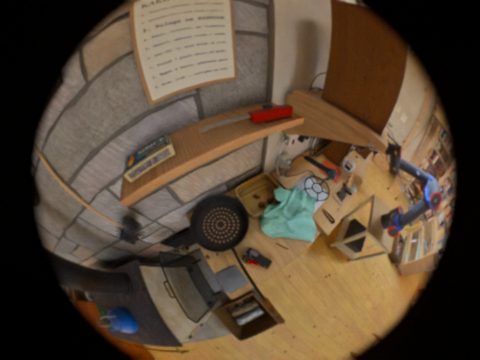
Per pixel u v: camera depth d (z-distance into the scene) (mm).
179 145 229
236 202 551
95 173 169
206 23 102
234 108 339
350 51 103
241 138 231
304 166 761
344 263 862
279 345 346
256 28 158
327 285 755
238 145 239
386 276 463
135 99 161
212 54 175
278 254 427
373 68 86
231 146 231
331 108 256
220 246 457
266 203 568
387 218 478
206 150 212
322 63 317
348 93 198
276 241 462
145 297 255
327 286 748
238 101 324
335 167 737
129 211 342
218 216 542
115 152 197
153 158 185
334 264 889
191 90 236
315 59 291
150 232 483
